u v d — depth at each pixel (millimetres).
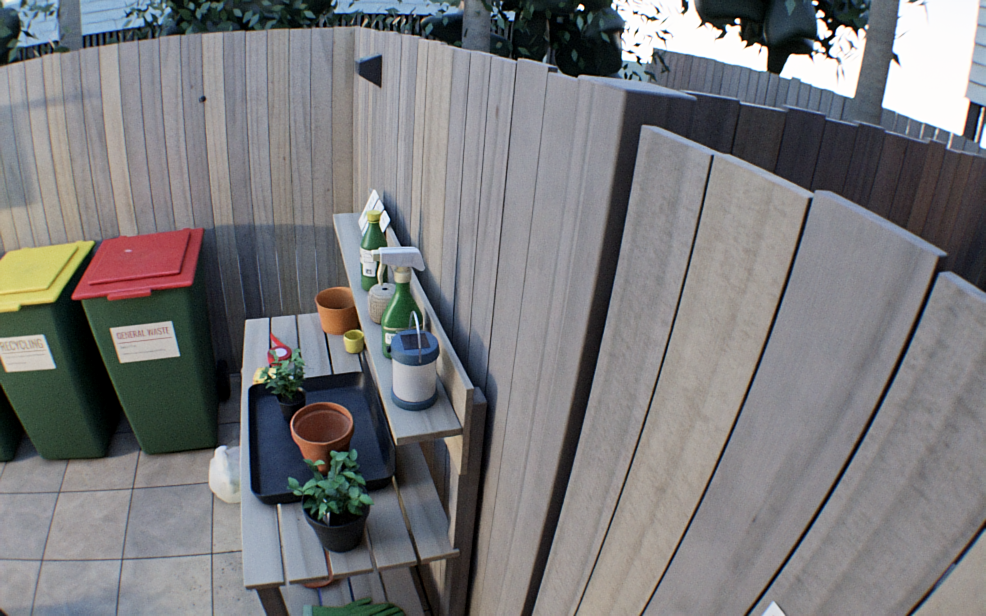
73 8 2935
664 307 468
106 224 2266
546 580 765
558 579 724
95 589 1585
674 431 464
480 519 1074
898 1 1900
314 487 1030
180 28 2716
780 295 341
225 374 2630
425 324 1114
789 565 330
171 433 2222
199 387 2164
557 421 659
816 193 301
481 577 1112
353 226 1671
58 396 1924
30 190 2034
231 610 1666
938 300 224
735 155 681
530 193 715
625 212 524
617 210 520
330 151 2513
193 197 2376
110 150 2123
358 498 970
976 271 1202
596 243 540
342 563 1034
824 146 733
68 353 1865
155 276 1906
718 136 658
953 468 213
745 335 375
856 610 267
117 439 2313
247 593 1744
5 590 1426
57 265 1894
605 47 3678
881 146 785
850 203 285
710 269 406
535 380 753
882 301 261
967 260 1135
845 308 288
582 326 582
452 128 1008
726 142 667
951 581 202
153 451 2232
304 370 1603
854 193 810
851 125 734
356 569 1026
